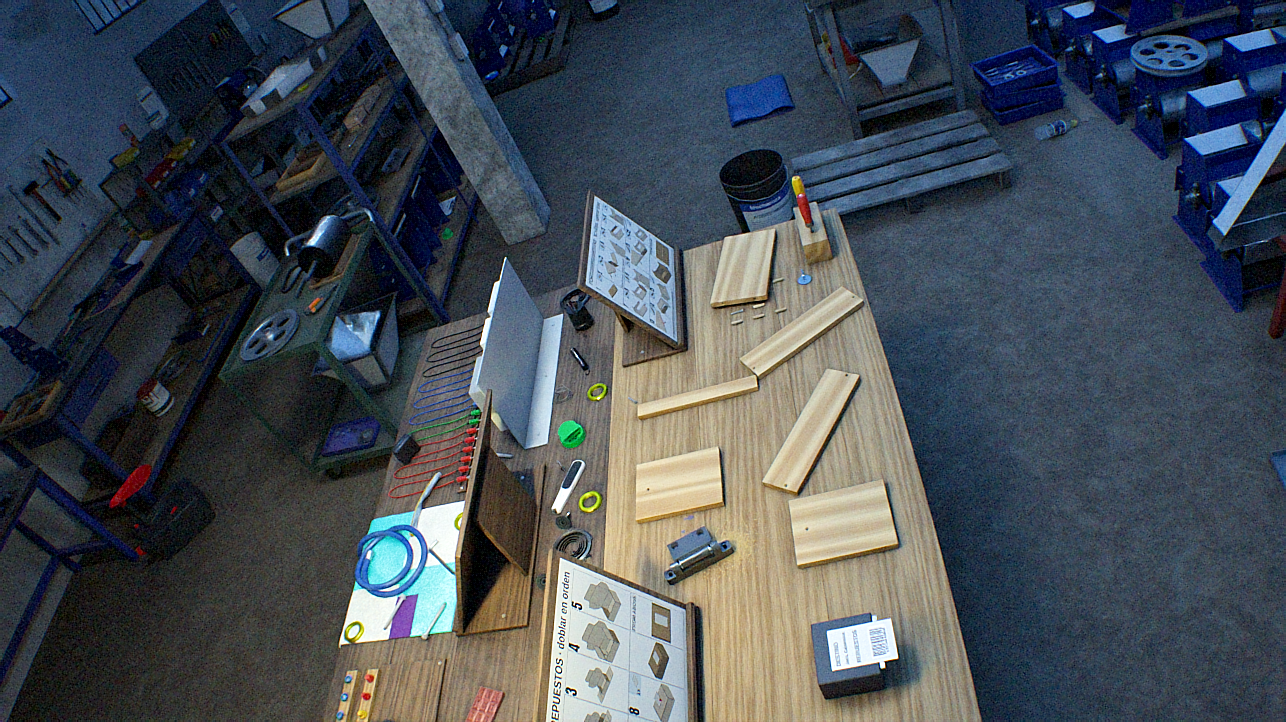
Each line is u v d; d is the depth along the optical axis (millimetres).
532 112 5771
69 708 3148
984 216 3115
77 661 3368
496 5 6799
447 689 1598
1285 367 2075
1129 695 1695
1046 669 1838
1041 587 1996
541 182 4854
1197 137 2432
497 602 1700
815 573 1472
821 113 4182
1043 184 3108
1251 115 2486
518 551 1706
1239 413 2055
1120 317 2490
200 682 2961
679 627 1455
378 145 4621
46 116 4368
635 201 4246
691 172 4241
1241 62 2680
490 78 6324
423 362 2500
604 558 1692
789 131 4168
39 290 4114
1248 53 2650
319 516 3417
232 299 5093
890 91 3702
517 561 1688
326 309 3088
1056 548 2053
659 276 2193
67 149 4513
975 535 2191
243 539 3519
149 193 4783
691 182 4167
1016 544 2116
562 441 1970
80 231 4500
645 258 2201
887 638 1248
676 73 5286
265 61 6898
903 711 1220
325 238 3207
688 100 4903
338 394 3776
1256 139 2302
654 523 1708
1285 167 1912
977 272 2913
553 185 4760
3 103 4093
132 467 3993
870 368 1773
